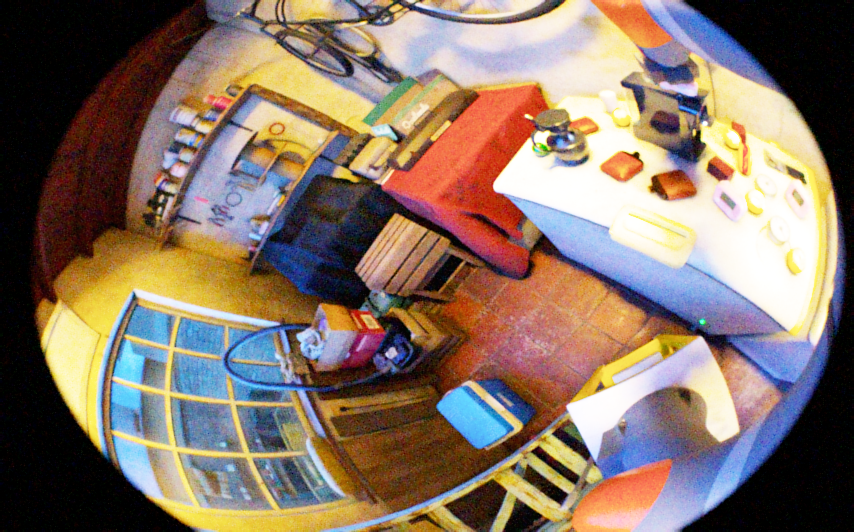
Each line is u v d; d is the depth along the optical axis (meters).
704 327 0.645
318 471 0.851
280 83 1.133
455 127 1.029
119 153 0.521
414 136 1.054
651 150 0.466
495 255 1.200
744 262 0.258
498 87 0.963
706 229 0.344
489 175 0.979
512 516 0.518
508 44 0.600
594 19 0.241
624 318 1.086
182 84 0.598
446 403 1.125
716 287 0.357
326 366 1.206
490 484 0.670
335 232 1.382
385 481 0.660
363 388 1.270
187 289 1.109
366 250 1.560
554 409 1.114
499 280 1.688
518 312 1.516
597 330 1.163
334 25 0.647
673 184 0.392
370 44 0.801
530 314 1.461
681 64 0.108
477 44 0.671
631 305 1.084
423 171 1.039
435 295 1.690
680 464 0.058
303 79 1.208
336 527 0.284
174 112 0.659
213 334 1.934
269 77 1.042
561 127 0.483
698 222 0.361
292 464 2.022
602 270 1.132
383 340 1.332
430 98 1.116
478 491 0.620
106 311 0.432
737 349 0.546
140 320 1.956
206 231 1.488
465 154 0.886
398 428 1.068
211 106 0.929
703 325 0.649
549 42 0.487
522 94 0.819
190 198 1.262
